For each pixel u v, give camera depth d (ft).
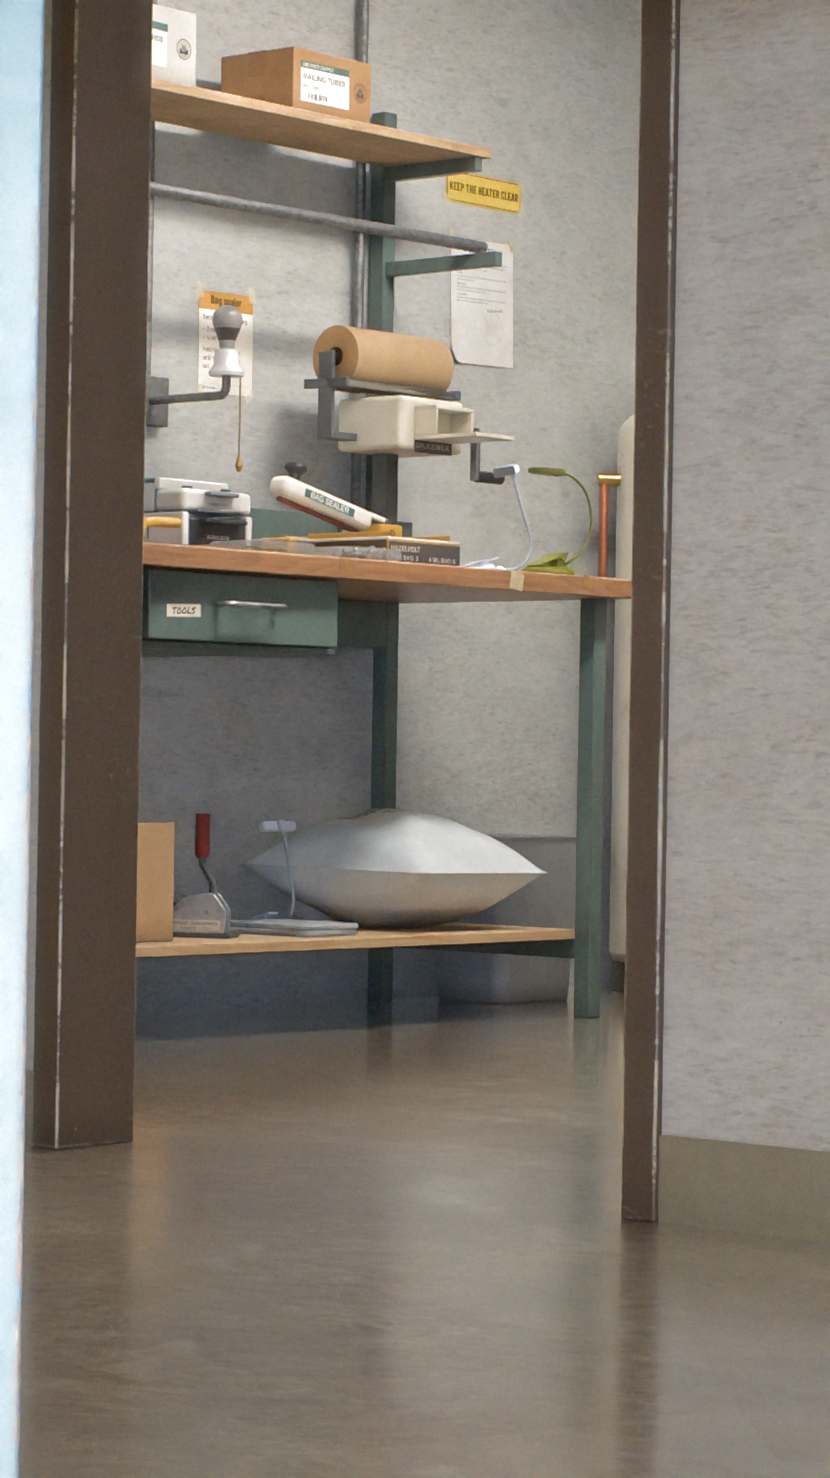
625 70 28.135
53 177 16.018
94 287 16.035
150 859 21.986
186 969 24.631
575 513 27.724
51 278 16.017
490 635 26.986
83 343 15.988
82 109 15.971
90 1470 8.825
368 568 22.541
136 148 16.220
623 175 28.128
